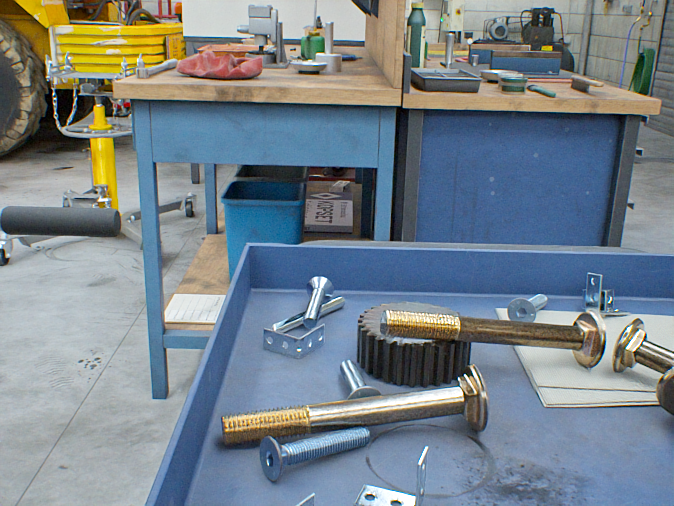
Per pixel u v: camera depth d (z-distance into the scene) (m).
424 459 0.374
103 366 2.261
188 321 2.099
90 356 2.322
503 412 0.481
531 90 2.131
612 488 0.407
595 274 0.621
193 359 2.322
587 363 0.524
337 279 0.672
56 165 4.985
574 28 9.768
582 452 0.439
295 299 0.657
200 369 0.433
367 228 2.912
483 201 2.139
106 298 2.779
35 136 6.015
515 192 2.130
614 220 2.115
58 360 2.291
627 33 8.253
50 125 6.243
